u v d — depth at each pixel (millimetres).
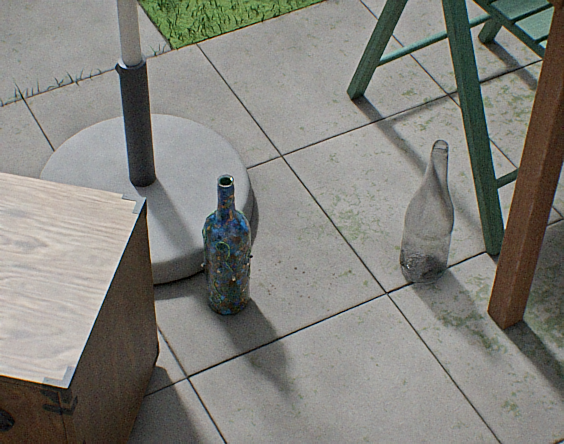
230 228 2054
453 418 2062
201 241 2239
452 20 2112
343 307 2219
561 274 2278
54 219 1808
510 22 2066
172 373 2118
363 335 2176
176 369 2123
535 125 1864
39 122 2540
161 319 2195
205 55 2693
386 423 2053
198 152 2386
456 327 2188
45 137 2513
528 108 2585
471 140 2206
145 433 2035
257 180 2432
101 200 1835
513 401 2087
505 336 2180
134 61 2101
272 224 2353
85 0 2814
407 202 2397
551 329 2188
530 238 2020
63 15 2777
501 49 2714
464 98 2173
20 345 1653
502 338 2177
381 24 2370
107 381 1807
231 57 2686
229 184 2021
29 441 1730
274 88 2620
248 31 2746
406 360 2141
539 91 1823
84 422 1722
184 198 2298
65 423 1673
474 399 2089
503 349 2160
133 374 1960
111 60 2675
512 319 2179
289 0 2825
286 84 2629
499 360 2144
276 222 2357
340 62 2679
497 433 2044
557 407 2080
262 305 2219
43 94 2597
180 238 2240
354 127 2542
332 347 2158
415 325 2194
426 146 2503
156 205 2283
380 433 2040
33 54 2685
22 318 1684
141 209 1825
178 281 2255
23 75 2638
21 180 1861
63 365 1632
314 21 2772
